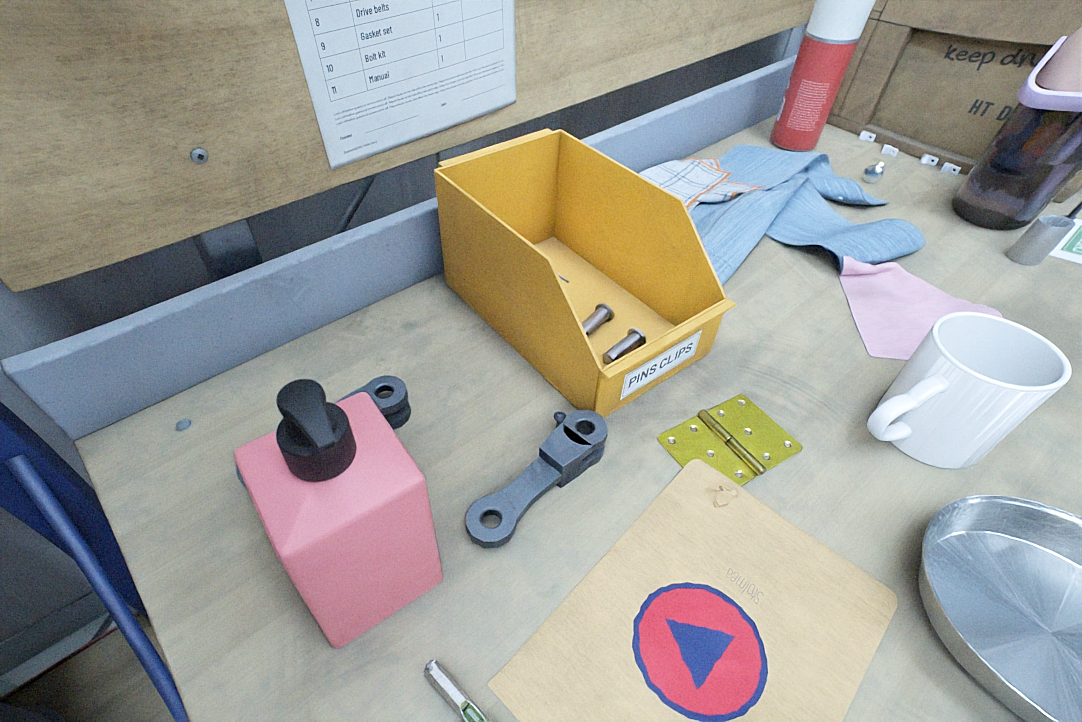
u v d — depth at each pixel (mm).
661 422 499
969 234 719
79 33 359
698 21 727
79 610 923
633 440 485
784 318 600
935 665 372
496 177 579
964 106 807
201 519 424
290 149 475
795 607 392
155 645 693
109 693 662
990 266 673
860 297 619
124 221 424
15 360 420
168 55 388
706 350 551
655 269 568
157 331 462
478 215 499
